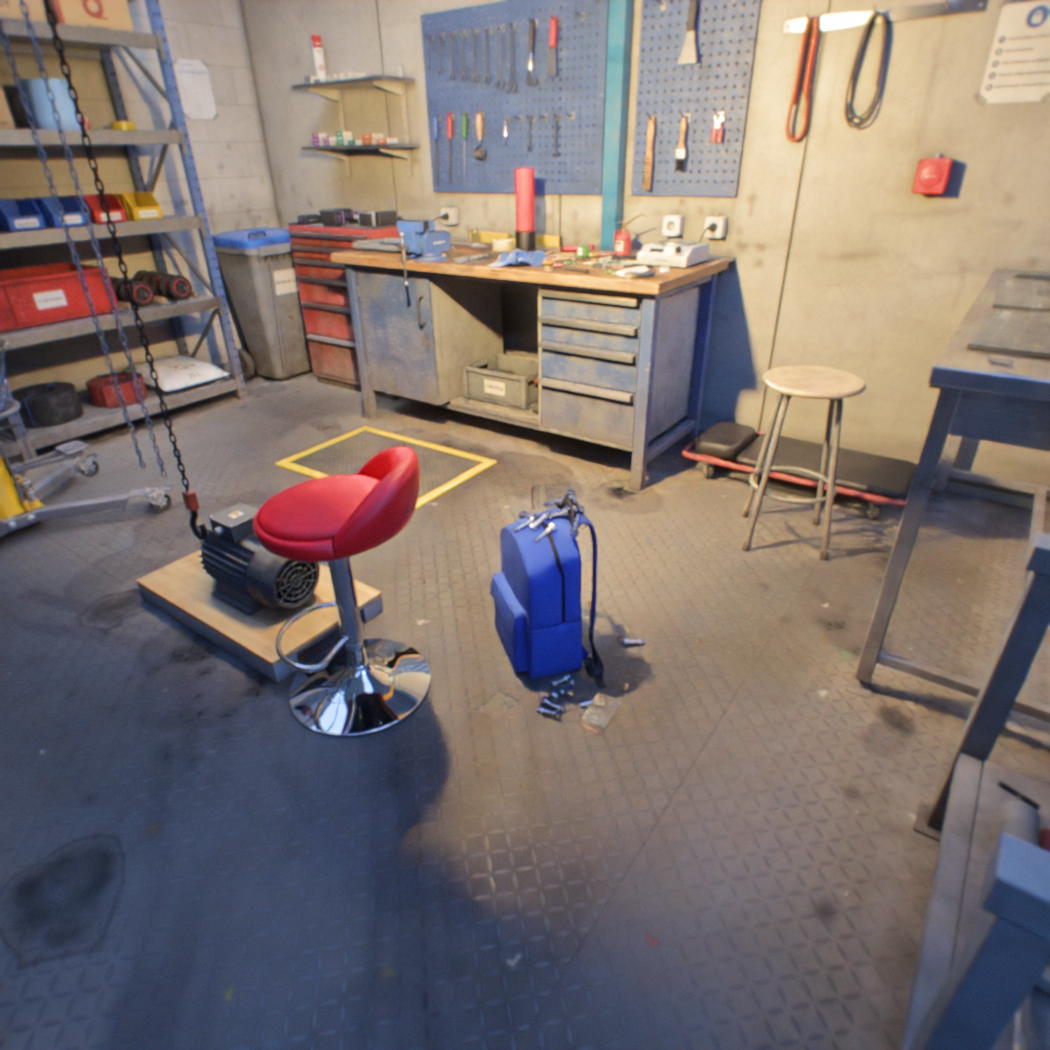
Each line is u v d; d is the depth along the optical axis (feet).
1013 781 4.205
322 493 5.323
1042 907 1.984
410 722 5.834
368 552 8.339
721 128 9.093
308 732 5.757
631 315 8.693
